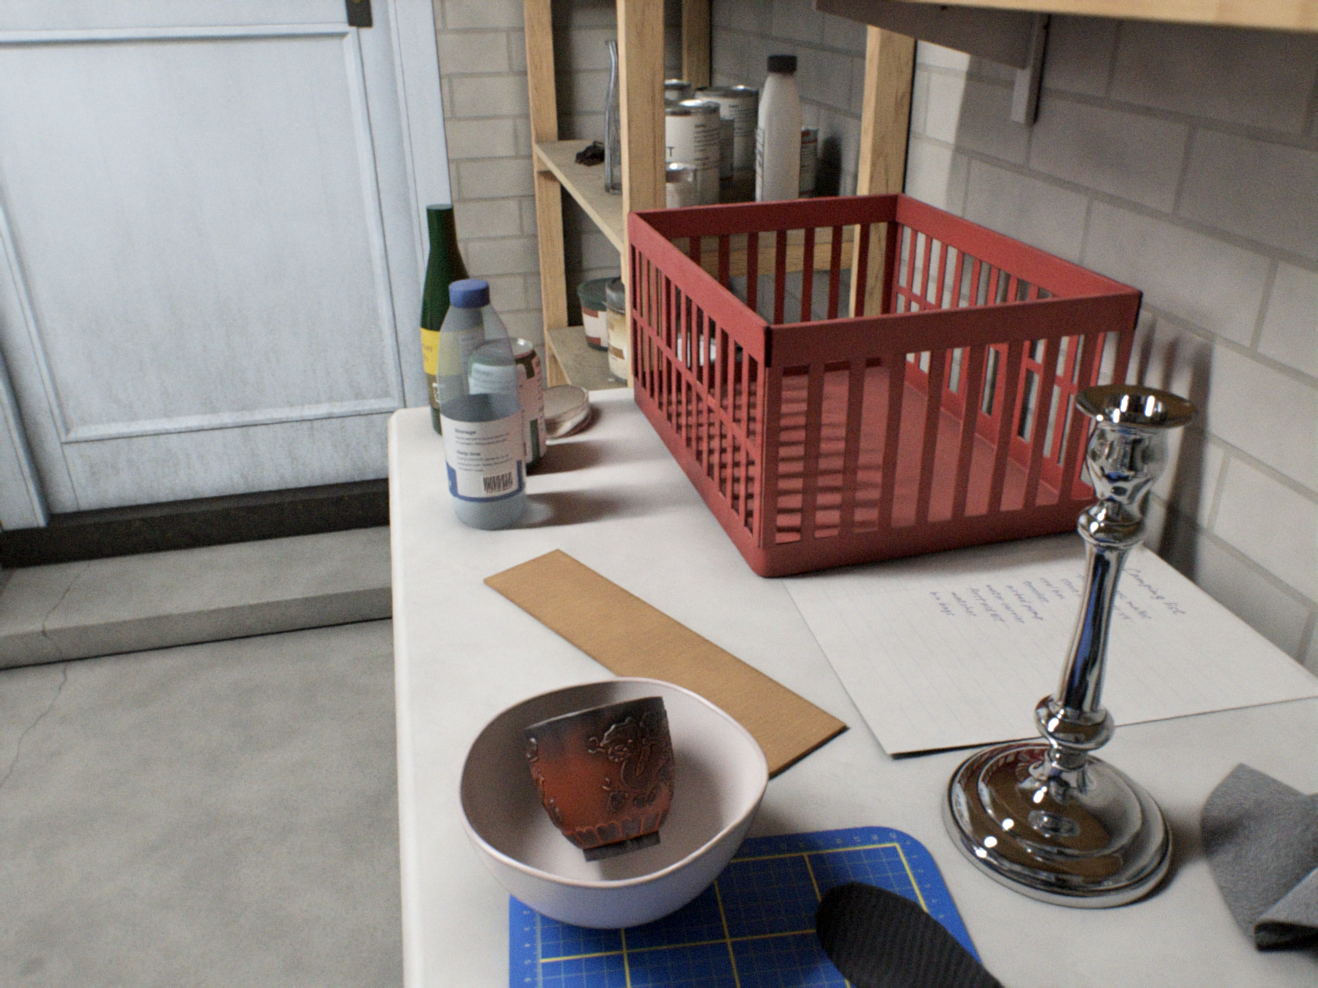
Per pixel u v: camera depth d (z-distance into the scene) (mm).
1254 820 563
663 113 1206
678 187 1341
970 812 581
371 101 2014
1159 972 507
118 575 2156
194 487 2254
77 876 1553
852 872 560
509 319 2205
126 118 1941
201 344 2141
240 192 2037
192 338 2132
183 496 2257
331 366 2219
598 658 733
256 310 2137
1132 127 896
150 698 1927
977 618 777
